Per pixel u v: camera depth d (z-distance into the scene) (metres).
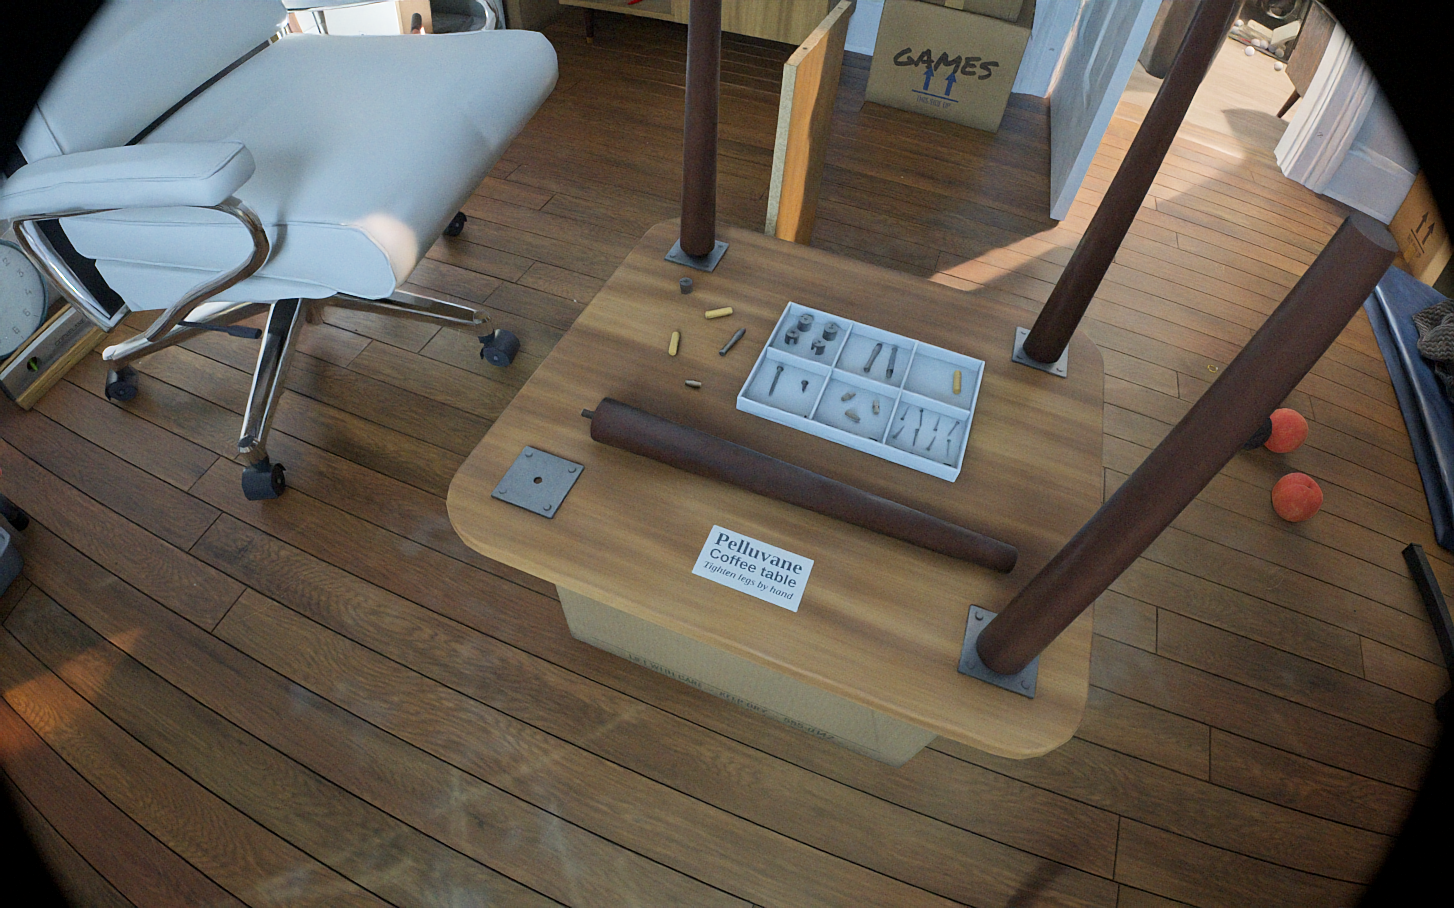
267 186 0.714
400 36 1.010
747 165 1.652
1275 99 2.320
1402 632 0.951
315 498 1.019
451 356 1.210
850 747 0.822
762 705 0.822
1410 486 1.143
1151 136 0.508
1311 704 0.880
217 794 0.754
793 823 0.781
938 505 0.594
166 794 0.746
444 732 0.822
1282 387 0.255
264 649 0.869
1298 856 0.753
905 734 0.725
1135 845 0.770
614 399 0.606
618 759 0.815
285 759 0.787
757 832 0.773
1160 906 0.726
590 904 0.719
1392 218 1.788
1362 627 0.956
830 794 0.802
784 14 1.760
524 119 0.958
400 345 1.222
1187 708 0.877
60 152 0.668
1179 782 0.816
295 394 1.142
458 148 0.807
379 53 0.938
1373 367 1.352
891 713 0.495
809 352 0.699
